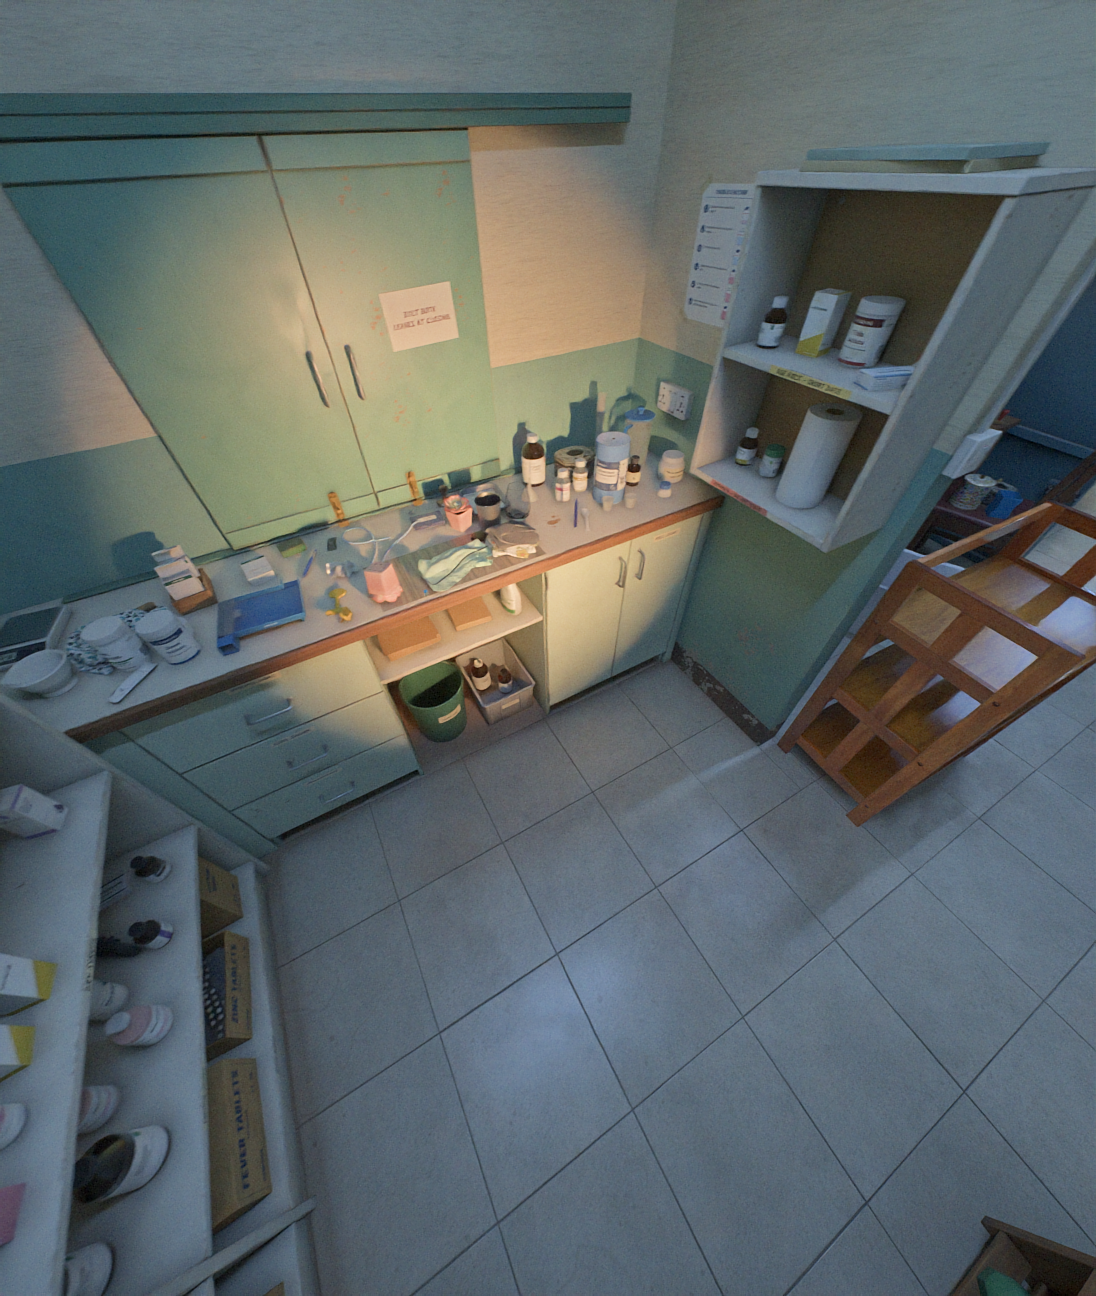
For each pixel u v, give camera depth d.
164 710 1.059
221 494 1.299
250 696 1.187
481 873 1.617
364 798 1.818
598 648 1.864
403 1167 1.154
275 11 0.859
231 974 1.235
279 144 0.936
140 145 0.857
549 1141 1.177
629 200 1.347
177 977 1.045
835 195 0.984
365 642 1.541
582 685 1.999
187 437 1.178
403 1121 1.209
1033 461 2.336
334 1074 1.274
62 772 0.991
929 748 1.333
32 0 0.744
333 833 1.728
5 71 0.771
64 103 0.788
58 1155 0.635
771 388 1.273
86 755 0.994
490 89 1.061
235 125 0.890
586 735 1.983
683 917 1.508
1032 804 1.726
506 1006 1.364
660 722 2.017
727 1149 1.159
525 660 2.016
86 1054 0.959
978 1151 1.144
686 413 1.559
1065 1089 1.213
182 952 1.078
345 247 1.090
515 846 1.676
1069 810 1.707
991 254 0.688
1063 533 2.864
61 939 0.813
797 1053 1.276
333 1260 1.060
